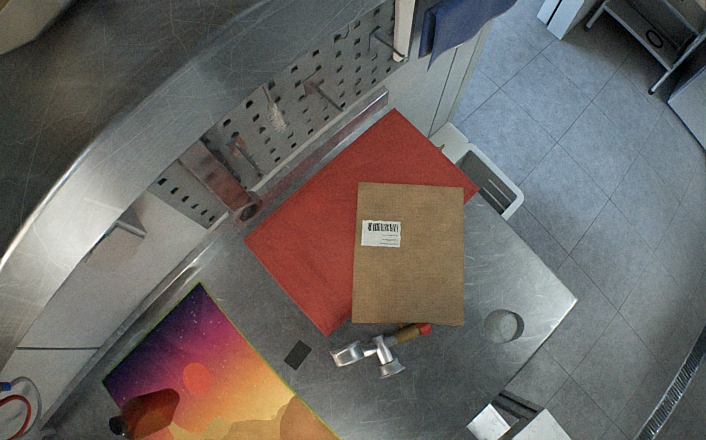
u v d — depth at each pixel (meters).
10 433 0.472
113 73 0.061
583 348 1.603
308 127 0.671
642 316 1.647
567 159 1.845
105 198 0.070
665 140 1.922
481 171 1.532
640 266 1.714
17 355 0.400
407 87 0.931
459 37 0.666
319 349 0.727
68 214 0.063
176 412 0.671
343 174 0.819
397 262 0.773
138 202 0.473
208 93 0.075
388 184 0.814
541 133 1.875
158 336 0.712
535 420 0.695
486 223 0.805
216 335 0.722
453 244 0.787
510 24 2.061
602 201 1.795
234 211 0.586
